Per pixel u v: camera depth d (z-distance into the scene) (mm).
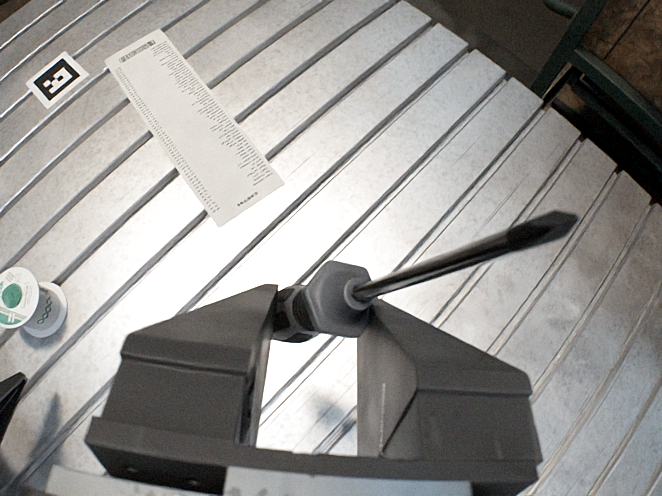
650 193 932
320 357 403
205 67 483
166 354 82
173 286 406
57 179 436
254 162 447
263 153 451
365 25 525
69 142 450
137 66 482
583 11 522
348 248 423
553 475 363
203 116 462
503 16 1694
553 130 475
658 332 407
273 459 69
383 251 423
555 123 478
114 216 425
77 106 464
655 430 375
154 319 396
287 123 463
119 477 77
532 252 428
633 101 560
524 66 1615
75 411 367
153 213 427
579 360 397
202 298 416
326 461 69
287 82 492
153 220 425
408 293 412
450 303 423
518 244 76
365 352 148
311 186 442
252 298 138
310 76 483
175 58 486
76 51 490
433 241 429
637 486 358
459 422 81
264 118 464
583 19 532
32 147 447
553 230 68
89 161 443
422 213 437
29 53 490
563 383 390
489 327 404
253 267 414
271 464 68
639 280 423
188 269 412
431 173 451
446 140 477
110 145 449
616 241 436
